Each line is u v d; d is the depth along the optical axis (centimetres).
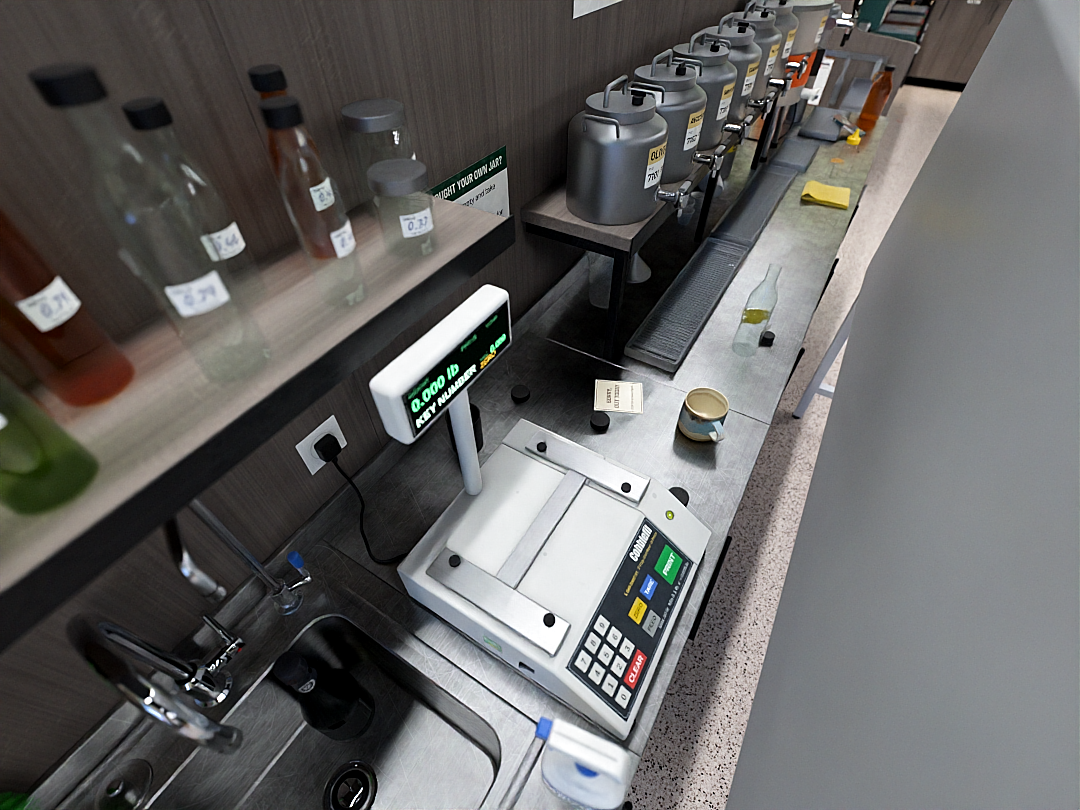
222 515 73.1
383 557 90.5
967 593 39.7
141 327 53.3
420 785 83.9
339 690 78.1
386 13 64.9
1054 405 38.9
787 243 164.6
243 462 72.7
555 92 105.0
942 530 47.7
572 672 67.0
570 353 128.2
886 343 101.7
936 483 53.1
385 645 80.1
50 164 43.2
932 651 41.0
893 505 62.2
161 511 40.4
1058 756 26.1
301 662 68.8
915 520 54.3
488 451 106.8
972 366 56.6
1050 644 29.6
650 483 86.1
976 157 93.7
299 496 85.4
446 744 87.8
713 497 98.6
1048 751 26.8
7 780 60.7
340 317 54.2
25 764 61.8
